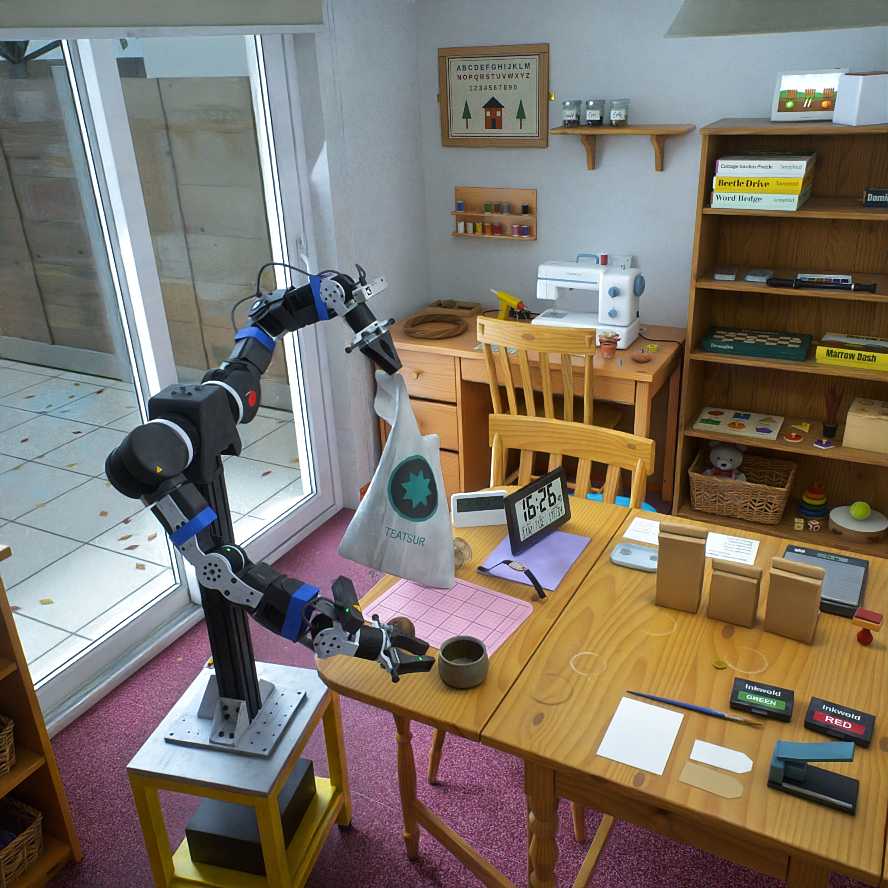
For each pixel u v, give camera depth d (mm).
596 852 1986
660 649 1654
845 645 1644
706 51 3039
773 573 1630
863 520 3227
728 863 2104
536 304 3714
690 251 3325
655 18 3074
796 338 3127
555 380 3193
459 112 3533
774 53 2947
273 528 3384
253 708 1907
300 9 2849
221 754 1838
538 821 1574
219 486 1692
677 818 1408
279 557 3422
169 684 2775
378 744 2497
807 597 1614
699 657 1629
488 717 1510
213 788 1780
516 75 3368
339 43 3084
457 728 1497
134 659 2855
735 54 3002
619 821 2223
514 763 2410
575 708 1520
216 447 1621
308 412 3465
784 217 3096
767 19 1108
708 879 2068
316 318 1787
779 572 1630
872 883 1219
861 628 1688
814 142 2964
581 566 1919
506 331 3078
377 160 3405
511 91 3400
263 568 1504
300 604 1456
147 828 1887
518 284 3717
